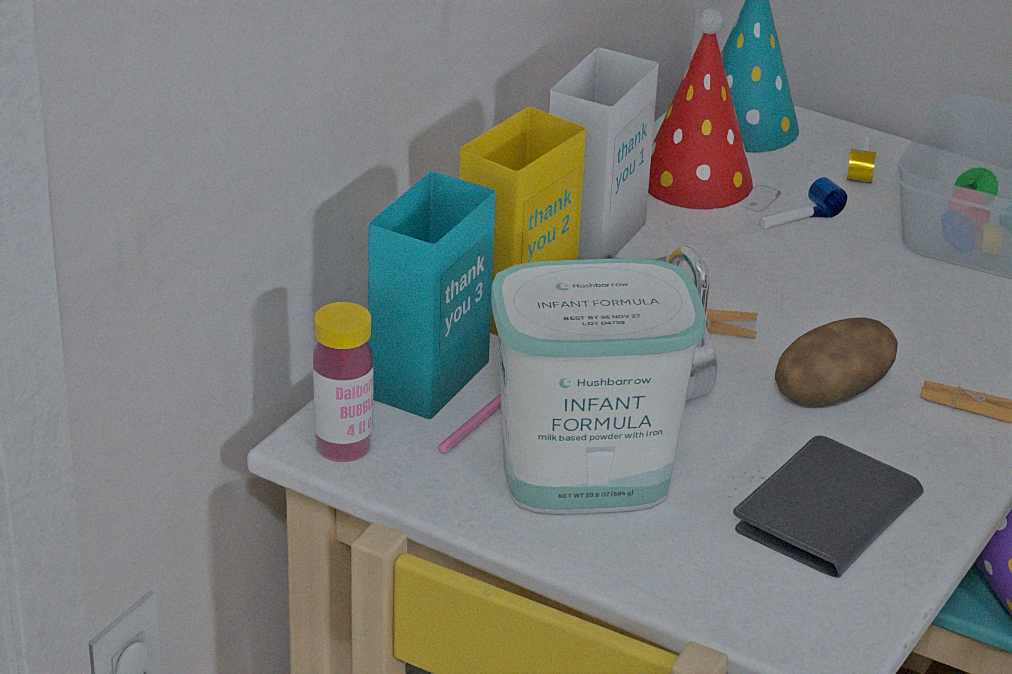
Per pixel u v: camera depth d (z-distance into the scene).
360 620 1.521
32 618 1.477
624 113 1.768
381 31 1.646
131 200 1.444
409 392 1.639
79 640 1.535
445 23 1.724
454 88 1.770
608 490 1.544
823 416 1.665
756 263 1.843
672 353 1.481
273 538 1.749
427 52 1.714
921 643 1.861
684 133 1.898
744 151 1.931
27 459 1.416
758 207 1.919
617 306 1.503
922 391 1.682
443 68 1.744
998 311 1.795
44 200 1.347
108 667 1.590
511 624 1.463
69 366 1.443
